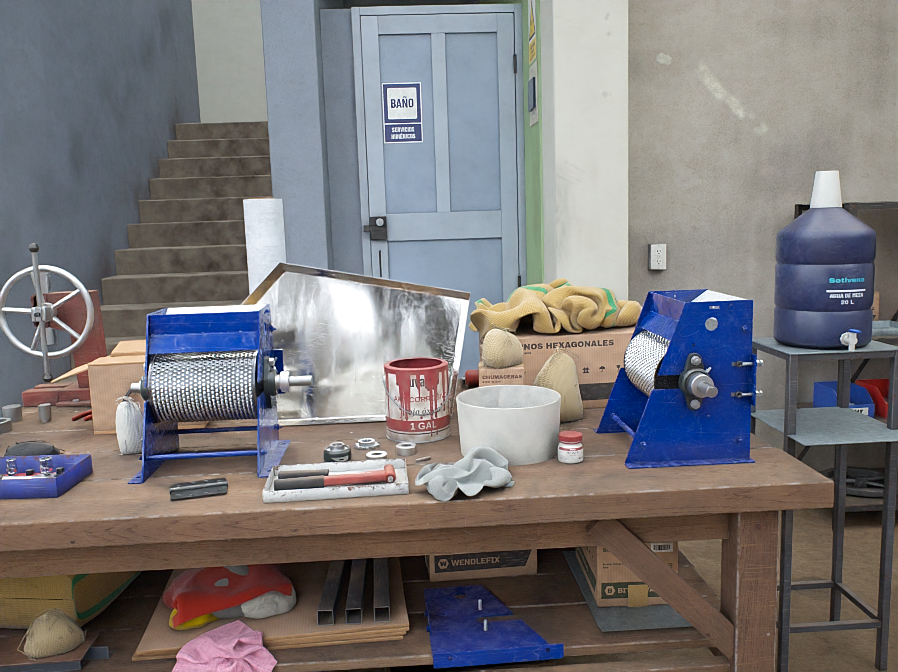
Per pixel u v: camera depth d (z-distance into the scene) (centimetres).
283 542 165.9
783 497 162.2
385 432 210.3
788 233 229.6
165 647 177.6
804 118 360.8
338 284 230.4
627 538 166.2
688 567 215.4
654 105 356.3
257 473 176.6
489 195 408.7
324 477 167.0
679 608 169.1
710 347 174.1
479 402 199.3
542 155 361.7
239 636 178.1
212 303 515.6
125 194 582.2
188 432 200.3
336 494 161.5
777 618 240.8
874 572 302.5
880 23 356.5
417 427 198.5
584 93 329.4
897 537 333.2
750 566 167.6
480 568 212.7
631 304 233.4
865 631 261.2
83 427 226.3
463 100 401.2
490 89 401.1
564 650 178.2
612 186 335.5
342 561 210.4
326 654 178.4
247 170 667.9
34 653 174.0
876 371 380.0
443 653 171.1
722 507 161.8
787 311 232.2
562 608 195.5
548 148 345.5
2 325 247.1
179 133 718.2
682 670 173.0
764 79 357.3
